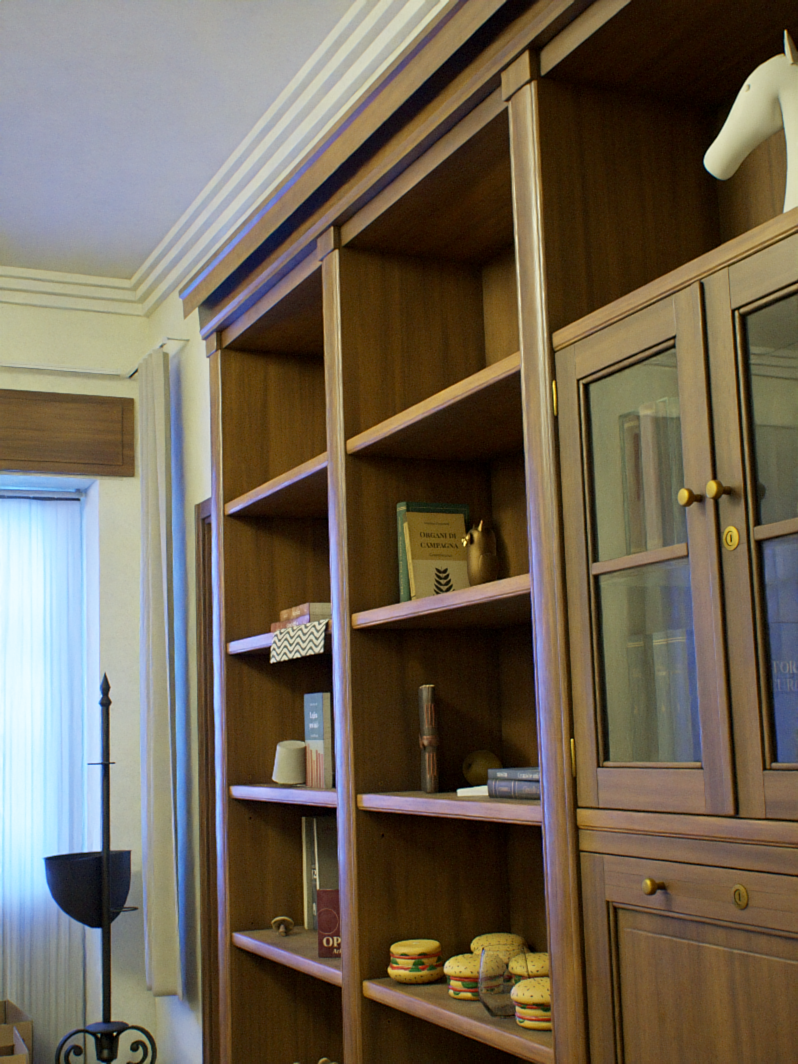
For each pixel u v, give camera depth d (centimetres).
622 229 219.4
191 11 352.6
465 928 279.5
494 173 253.4
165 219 493.0
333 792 285.4
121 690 541.5
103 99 399.2
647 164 223.3
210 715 478.2
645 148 223.6
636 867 187.5
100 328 558.1
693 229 225.5
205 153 438.5
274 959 314.0
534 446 212.4
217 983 466.4
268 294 329.8
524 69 217.2
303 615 331.3
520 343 217.7
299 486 317.4
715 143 191.6
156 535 503.1
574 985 198.8
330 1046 347.7
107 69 381.5
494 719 288.8
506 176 255.0
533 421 212.9
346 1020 272.2
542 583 209.1
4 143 426.1
